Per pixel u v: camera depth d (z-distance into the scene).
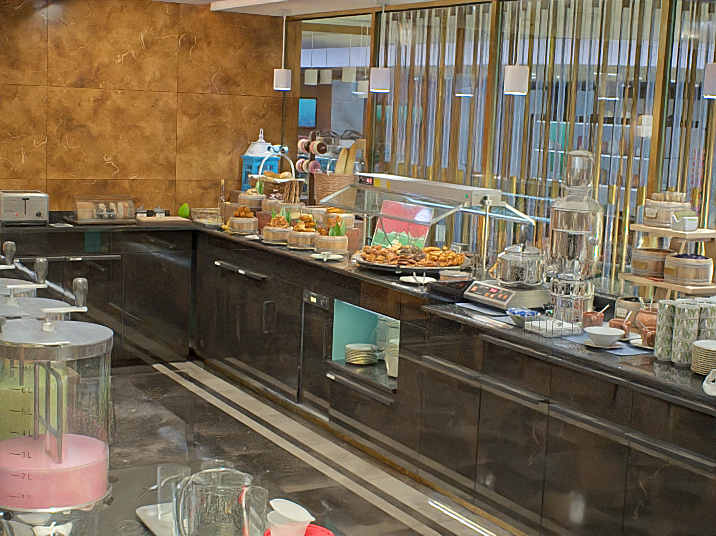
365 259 5.785
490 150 6.082
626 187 5.795
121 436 5.921
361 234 7.128
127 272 7.339
